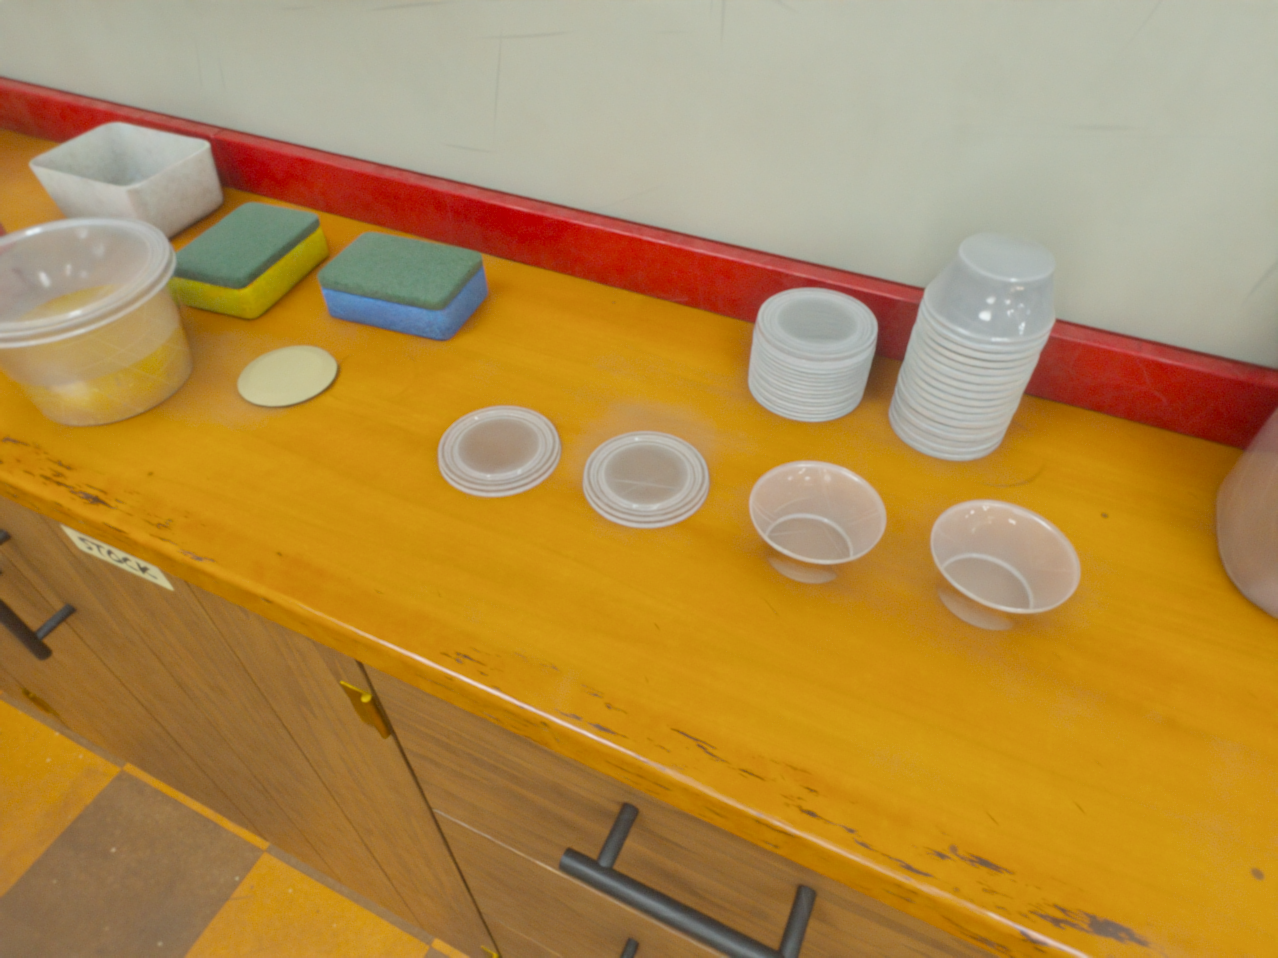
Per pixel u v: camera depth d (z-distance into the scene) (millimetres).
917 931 372
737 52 446
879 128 440
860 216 478
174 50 627
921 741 338
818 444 462
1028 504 429
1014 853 307
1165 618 379
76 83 703
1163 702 350
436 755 513
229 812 1099
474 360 518
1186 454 454
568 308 557
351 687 492
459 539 416
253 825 1089
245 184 670
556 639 374
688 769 331
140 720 911
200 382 505
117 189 579
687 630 377
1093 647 369
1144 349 447
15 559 653
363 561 406
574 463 453
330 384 502
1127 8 361
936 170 442
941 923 309
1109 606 384
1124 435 465
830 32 419
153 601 559
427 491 439
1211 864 304
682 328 540
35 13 666
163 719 845
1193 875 301
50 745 1348
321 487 442
